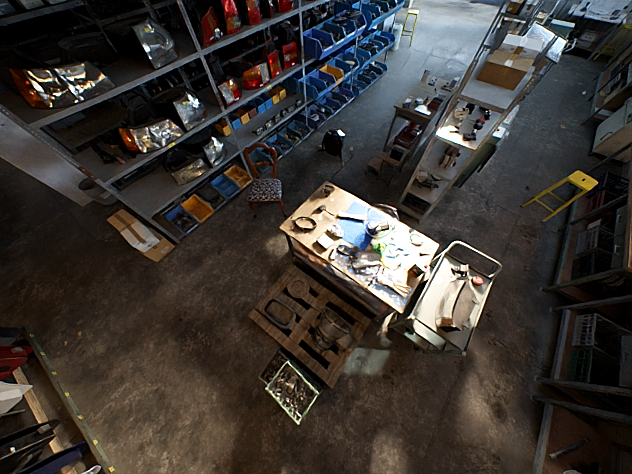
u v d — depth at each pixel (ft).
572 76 17.407
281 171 12.134
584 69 17.975
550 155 12.833
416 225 10.388
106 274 9.138
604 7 17.626
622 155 11.940
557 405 6.351
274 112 11.230
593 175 12.038
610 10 17.511
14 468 5.639
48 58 7.424
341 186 11.597
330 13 11.443
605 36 18.685
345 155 12.794
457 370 7.469
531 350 7.779
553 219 10.579
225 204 10.980
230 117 10.707
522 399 7.079
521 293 8.788
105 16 7.913
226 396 7.094
